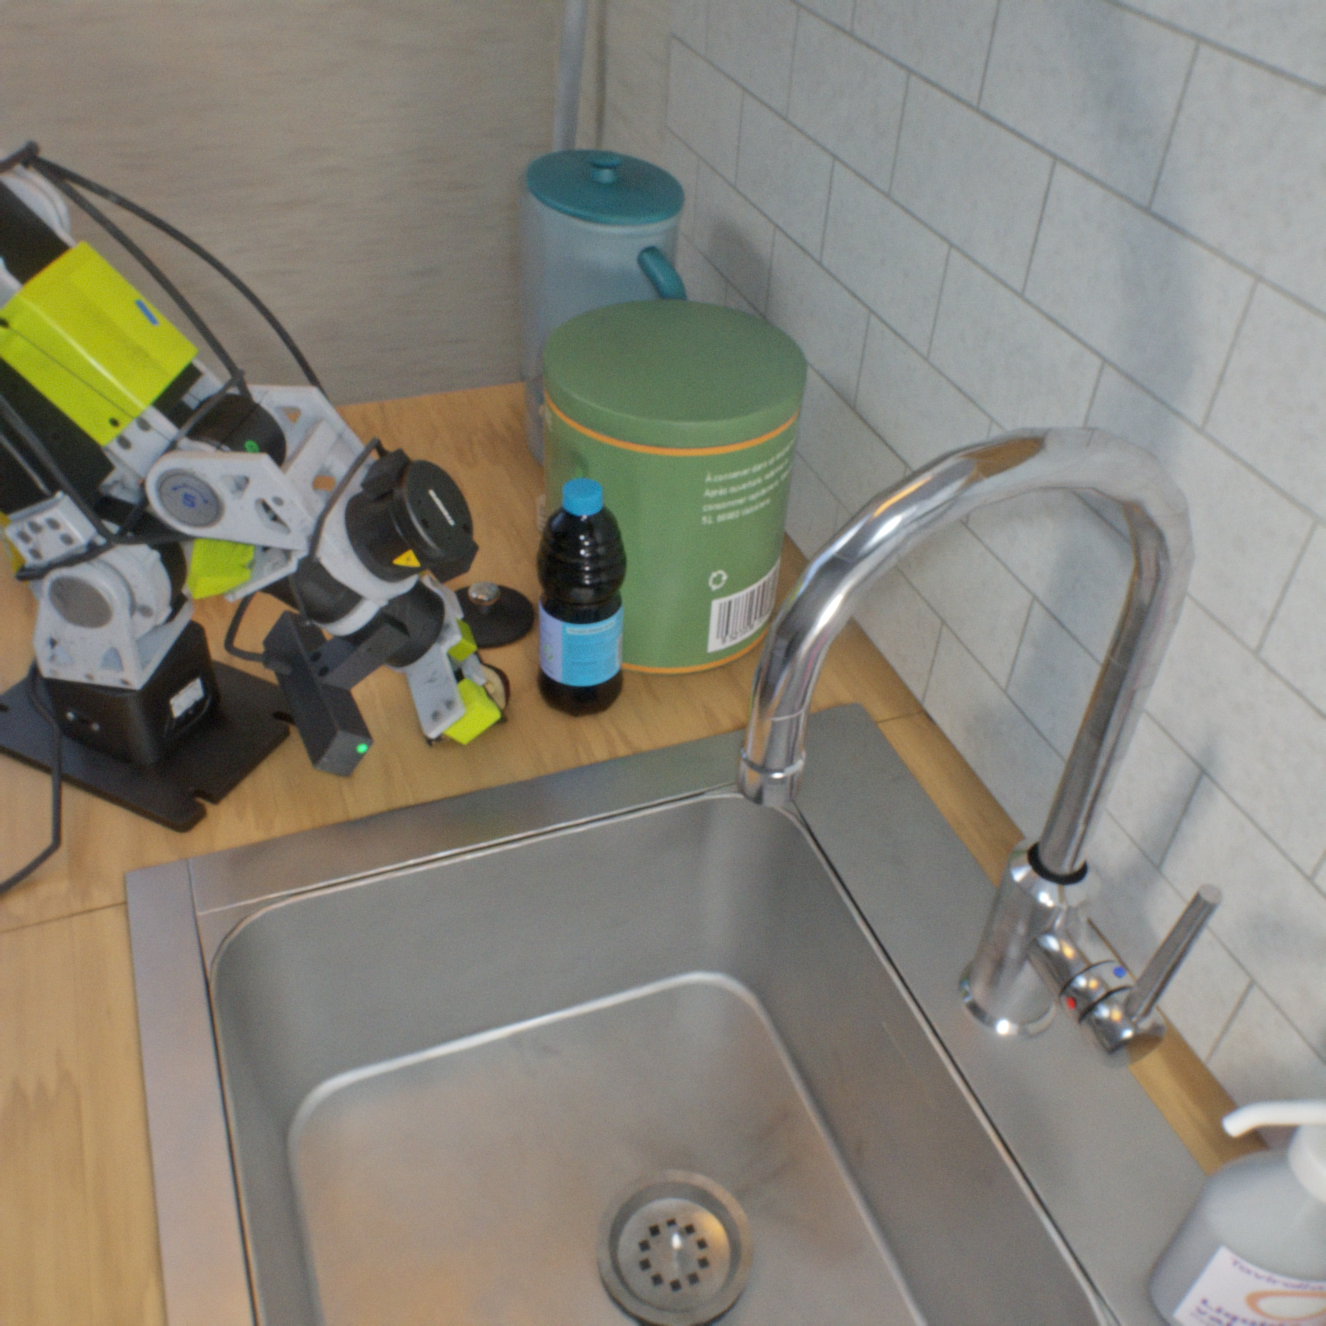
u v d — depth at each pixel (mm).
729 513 827
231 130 1316
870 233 835
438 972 816
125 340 654
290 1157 792
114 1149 618
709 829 832
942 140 741
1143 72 586
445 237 1468
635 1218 771
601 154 950
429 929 791
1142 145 595
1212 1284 542
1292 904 602
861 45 801
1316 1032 604
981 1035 689
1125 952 731
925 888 765
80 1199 599
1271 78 521
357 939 773
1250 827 618
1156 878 692
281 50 1287
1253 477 572
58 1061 652
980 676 817
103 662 764
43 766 799
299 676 784
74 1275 572
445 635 775
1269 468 563
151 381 656
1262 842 612
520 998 860
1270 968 624
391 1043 838
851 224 855
